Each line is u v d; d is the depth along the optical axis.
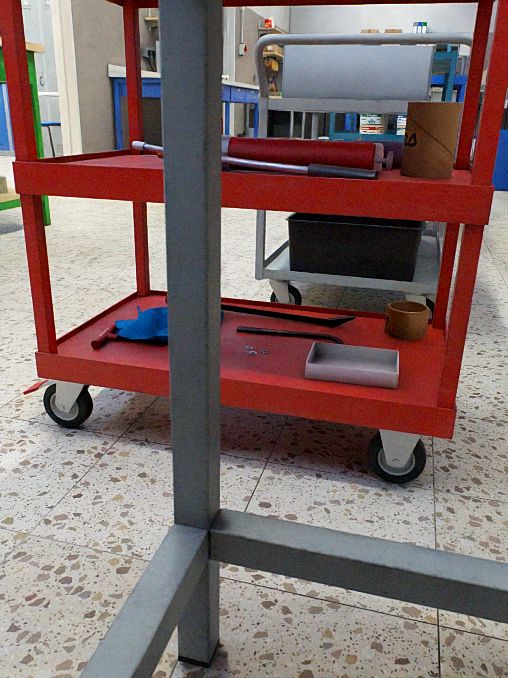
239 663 0.689
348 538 0.601
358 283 1.712
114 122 5.171
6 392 1.326
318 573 0.590
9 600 0.768
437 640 0.726
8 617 0.742
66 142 4.708
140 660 0.462
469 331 1.785
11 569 0.819
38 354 1.083
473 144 9.779
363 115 3.062
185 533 0.602
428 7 10.331
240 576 0.818
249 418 1.242
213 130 0.481
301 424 1.224
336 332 1.257
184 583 0.549
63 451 1.104
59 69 4.516
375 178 0.855
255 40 9.013
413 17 10.442
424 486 1.029
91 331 1.226
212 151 0.485
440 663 0.696
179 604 0.541
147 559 0.844
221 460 1.089
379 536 0.903
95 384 1.072
